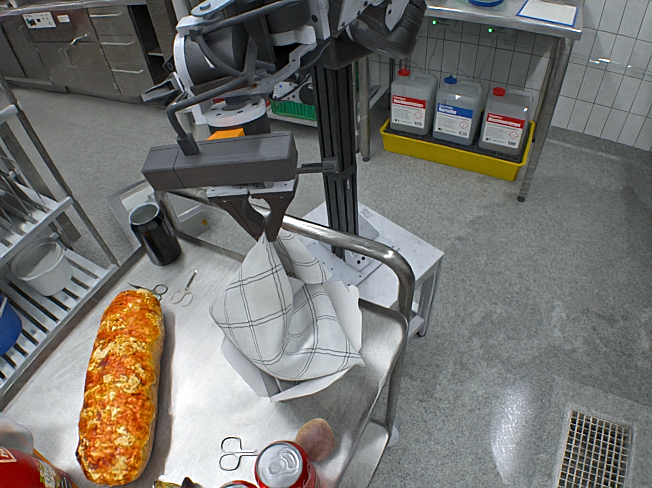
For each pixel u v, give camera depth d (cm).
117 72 274.7
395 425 119.5
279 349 45.3
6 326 136.0
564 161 221.4
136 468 46.5
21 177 165.6
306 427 48.8
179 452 51.2
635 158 214.6
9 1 301.1
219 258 75.6
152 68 258.6
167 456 50.9
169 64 82.6
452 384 138.1
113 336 56.2
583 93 206.0
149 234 67.9
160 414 55.1
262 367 48.3
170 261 74.0
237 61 30.7
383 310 63.5
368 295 110.0
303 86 88.7
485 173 215.4
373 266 115.5
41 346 142.1
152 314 61.1
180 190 67.5
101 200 225.7
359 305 65.7
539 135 170.4
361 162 231.0
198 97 27.0
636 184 204.3
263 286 44.8
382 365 58.7
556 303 157.2
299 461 39.5
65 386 58.4
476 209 198.2
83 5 239.4
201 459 50.5
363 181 218.9
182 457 50.8
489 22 145.7
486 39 212.3
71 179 244.6
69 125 300.1
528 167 184.1
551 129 230.4
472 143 215.7
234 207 40.6
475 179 214.3
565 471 123.7
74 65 293.5
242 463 50.1
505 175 209.8
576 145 228.9
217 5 28.7
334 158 38.0
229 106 36.1
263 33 33.9
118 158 256.0
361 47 70.9
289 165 29.6
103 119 299.5
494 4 148.6
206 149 30.6
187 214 185.3
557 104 218.0
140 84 272.4
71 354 62.6
